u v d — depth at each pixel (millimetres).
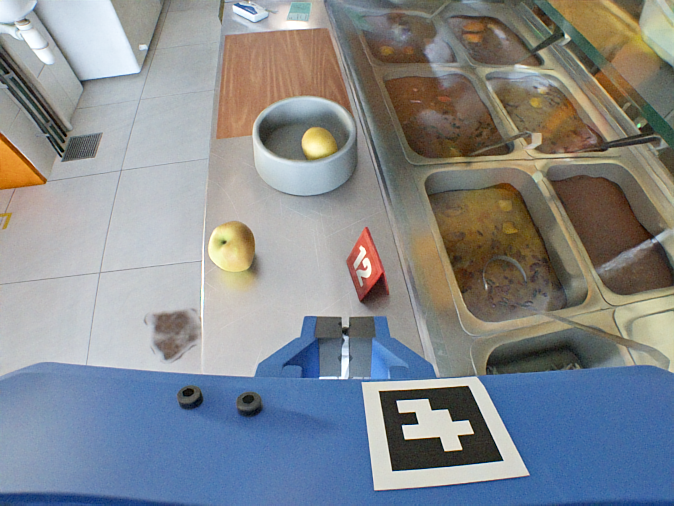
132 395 81
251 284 519
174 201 1628
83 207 1590
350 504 58
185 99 2009
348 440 71
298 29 886
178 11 2590
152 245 1505
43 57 1415
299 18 920
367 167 643
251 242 493
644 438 67
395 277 536
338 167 576
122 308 1353
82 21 1755
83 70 1988
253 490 60
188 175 1711
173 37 2378
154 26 2367
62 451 65
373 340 122
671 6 198
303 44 847
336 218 583
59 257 1449
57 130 1771
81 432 69
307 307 506
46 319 1305
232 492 59
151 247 1499
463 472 63
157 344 1289
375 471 64
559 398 79
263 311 499
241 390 85
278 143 637
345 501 58
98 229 1532
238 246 475
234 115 699
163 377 88
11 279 1381
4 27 1341
